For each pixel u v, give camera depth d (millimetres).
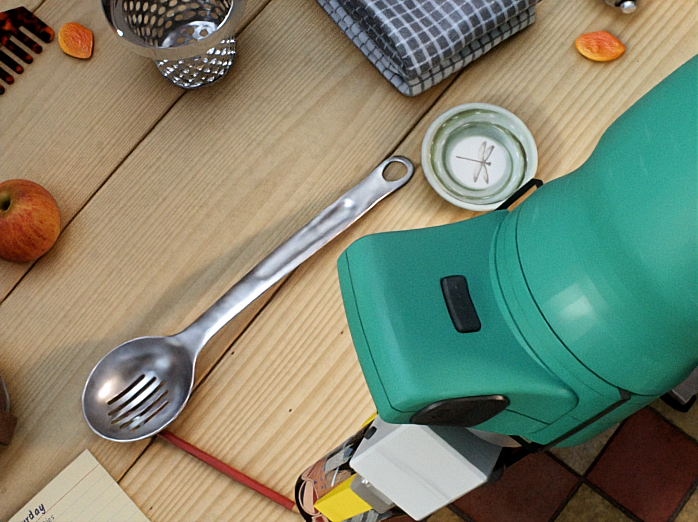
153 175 889
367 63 910
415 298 349
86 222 880
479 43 881
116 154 897
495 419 360
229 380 834
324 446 816
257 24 927
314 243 841
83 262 869
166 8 899
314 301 850
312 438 818
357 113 896
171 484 812
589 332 336
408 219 866
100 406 813
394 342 339
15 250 827
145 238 873
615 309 329
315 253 862
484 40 881
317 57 914
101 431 793
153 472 816
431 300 350
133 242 872
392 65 876
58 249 874
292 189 879
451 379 337
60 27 938
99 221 879
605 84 894
